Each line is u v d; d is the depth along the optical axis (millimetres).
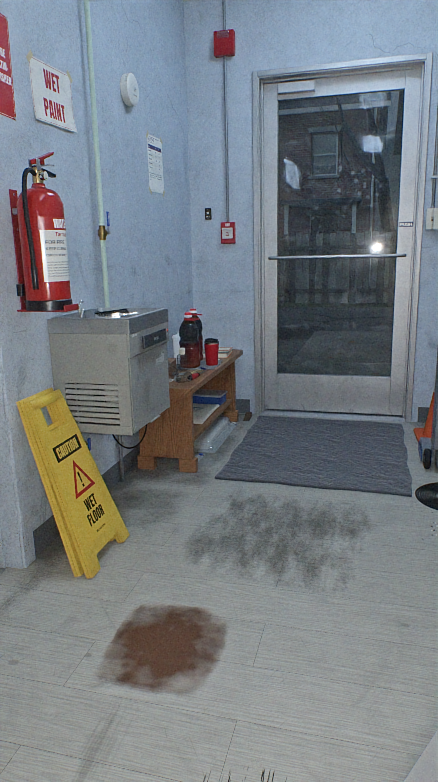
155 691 1398
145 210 2891
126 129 2636
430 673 1437
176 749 1233
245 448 3094
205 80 3383
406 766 1180
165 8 3046
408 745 1230
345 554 2010
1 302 1779
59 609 1733
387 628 1612
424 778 244
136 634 1610
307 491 2545
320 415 3700
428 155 3170
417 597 1752
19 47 1837
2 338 1791
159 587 1836
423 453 2825
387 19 3069
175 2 3188
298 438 3254
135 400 2072
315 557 1995
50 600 1779
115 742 1254
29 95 1899
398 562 1951
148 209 2928
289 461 2898
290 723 1294
